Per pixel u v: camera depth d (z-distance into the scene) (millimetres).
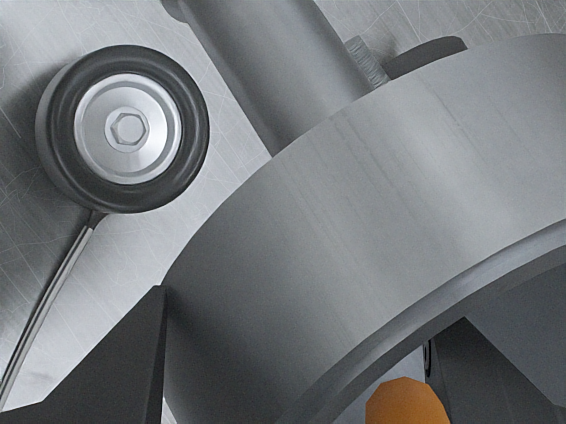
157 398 241
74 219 526
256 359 243
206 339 253
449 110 243
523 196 234
